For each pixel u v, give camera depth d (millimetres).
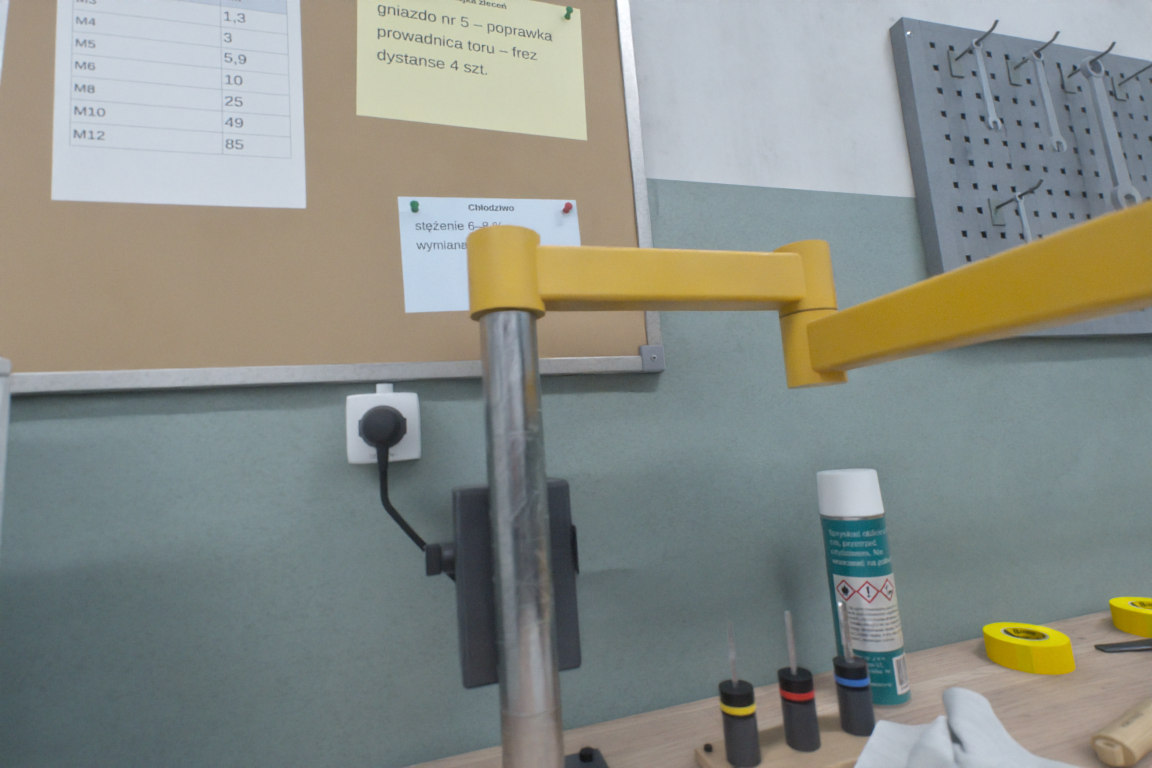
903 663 561
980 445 775
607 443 624
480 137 624
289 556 521
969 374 788
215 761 483
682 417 654
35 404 485
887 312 425
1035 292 321
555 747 403
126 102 529
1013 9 935
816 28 806
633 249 478
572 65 669
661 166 698
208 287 525
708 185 713
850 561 574
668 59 725
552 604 423
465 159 615
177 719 480
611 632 594
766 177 741
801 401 703
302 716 505
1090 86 866
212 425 519
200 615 495
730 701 460
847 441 714
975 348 799
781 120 763
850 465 710
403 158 596
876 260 772
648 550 619
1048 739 482
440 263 589
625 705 586
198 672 489
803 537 675
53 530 476
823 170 770
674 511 634
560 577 464
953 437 763
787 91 773
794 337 525
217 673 492
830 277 527
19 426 480
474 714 545
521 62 651
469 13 642
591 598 593
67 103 515
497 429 427
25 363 478
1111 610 721
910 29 824
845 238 763
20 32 514
